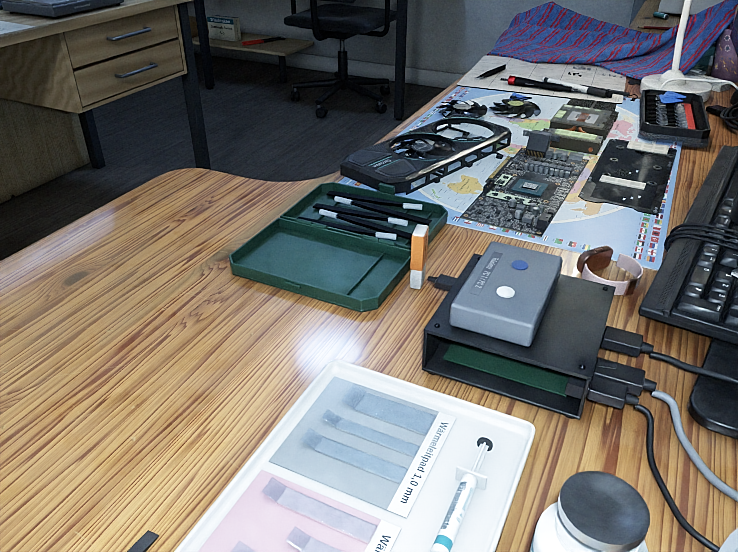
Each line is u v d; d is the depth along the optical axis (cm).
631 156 90.0
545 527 32.1
